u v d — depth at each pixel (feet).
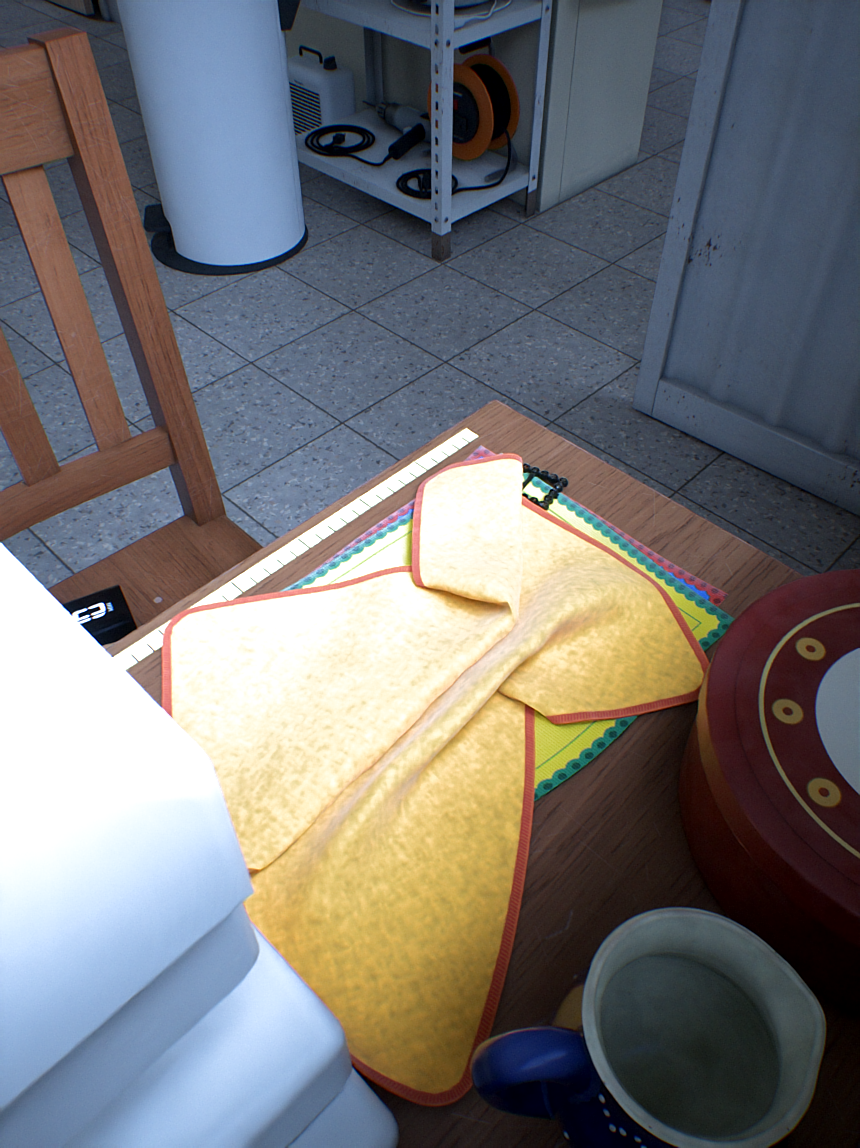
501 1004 1.226
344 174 7.824
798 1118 0.864
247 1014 0.974
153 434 3.039
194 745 0.543
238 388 6.350
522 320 6.930
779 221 4.840
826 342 5.042
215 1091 0.924
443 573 1.677
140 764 0.492
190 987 0.731
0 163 2.370
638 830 1.397
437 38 6.343
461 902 1.314
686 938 1.007
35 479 2.867
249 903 1.315
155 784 0.500
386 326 6.877
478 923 1.294
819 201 4.646
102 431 2.946
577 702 1.529
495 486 1.855
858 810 1.153
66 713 0.485
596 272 7.411
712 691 1.275
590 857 1.367
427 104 7.695
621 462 5.810
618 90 8.002
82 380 2.820
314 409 6.187
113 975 0.568
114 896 0.523
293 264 7.505
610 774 1.463
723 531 1.837
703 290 5.377
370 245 7.719
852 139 4.382
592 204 8.222
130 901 0.538
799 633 1.347
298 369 6.502
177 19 6.080
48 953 0.505
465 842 1.372
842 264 4.745
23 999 0.511
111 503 5.558
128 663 1.613
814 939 1.155
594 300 7.122
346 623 1.651
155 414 3.044
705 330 5.520
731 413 5.626
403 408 6.193
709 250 5.209
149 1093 0.923
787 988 0.961
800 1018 0.949
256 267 7.414
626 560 1.767
